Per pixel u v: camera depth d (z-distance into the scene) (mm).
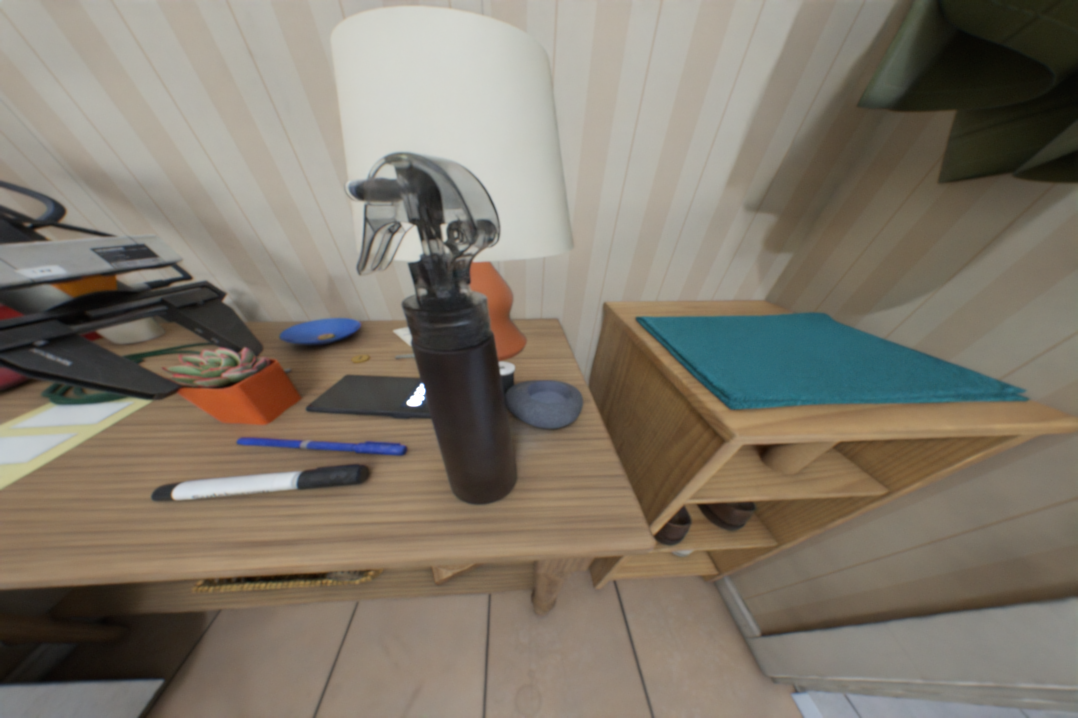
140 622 624
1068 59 192
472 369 119
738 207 428
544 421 245
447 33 168
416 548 174
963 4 202
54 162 353
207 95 320
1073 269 244
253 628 616
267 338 443
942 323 319
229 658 575
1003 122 237
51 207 221
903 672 353
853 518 410
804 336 358
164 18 282
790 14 300
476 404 133
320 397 295
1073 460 246
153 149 349
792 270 486
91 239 185
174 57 299
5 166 354
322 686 543
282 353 399
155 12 279
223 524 186
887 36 314
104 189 375
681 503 325
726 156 383
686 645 596
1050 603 253
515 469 206
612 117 350
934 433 227
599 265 480
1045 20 190
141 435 257
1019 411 242
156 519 189
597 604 657
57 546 174
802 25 306
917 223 336
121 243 196
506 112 195
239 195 386
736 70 327
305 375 348
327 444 238
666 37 307
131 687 460
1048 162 223
